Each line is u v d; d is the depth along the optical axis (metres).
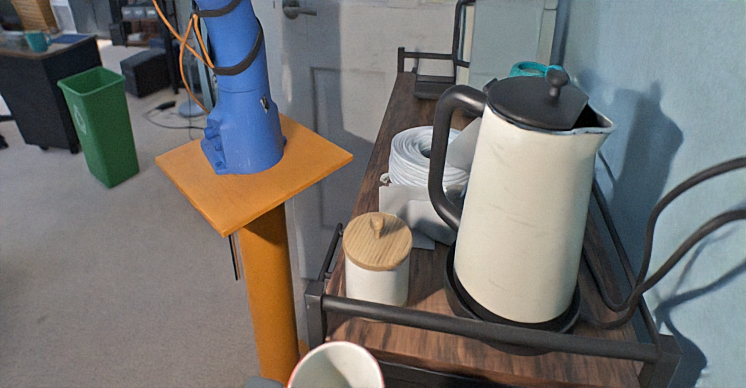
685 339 0.440
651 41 0.563
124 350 1.555
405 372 0.481
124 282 1.839
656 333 0.411
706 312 0.413
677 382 0.450
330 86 1.465
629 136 0.624
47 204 2.305
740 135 0.390
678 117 0.484
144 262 1.946
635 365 0.450
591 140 0.397
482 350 0.474
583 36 0.879
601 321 0.487
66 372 1.472
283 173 0.876
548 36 0.926
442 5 1.288
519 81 0.456
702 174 0.313
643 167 0.570
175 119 3.182
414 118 0.961
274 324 1.062
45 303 1.729
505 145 0.417
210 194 0.816
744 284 0.376
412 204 0.622
